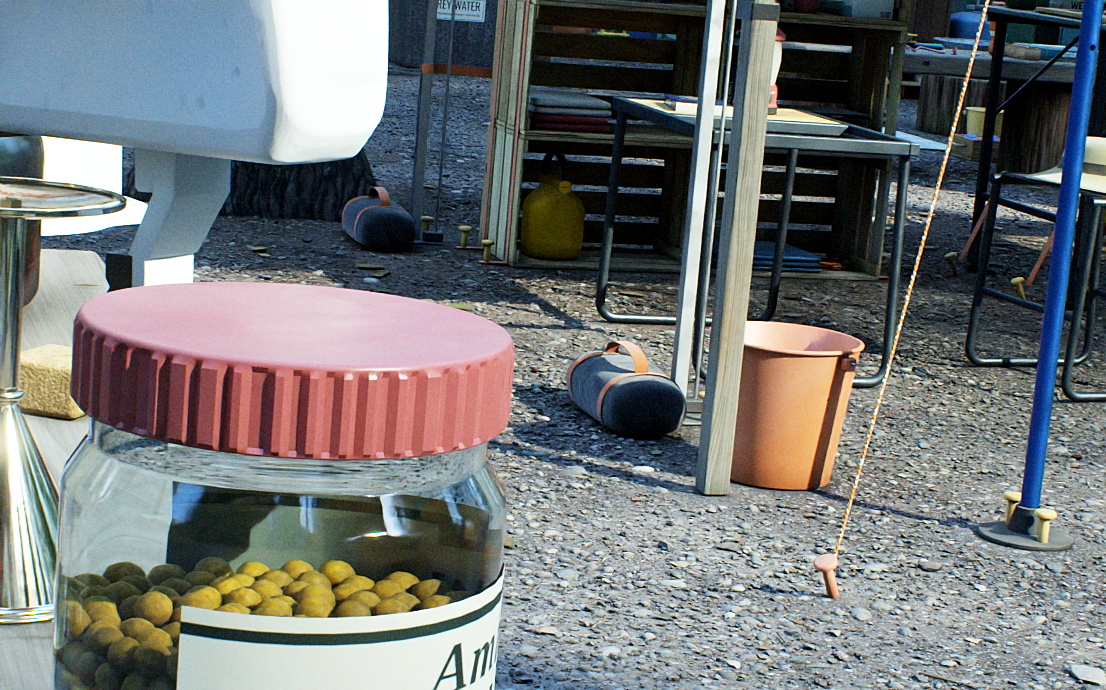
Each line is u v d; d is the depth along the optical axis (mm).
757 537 3684
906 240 7202
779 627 3240
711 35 4318
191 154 600
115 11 605
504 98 6136
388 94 10426
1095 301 5337
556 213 6098
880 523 3840
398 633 408
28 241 1032
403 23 11973
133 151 7728
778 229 5443
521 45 6015
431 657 414
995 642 3263
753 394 3949
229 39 584
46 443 827
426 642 413
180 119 596
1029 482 3787
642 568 3465
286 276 5643
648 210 6454
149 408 401
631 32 12306
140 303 434
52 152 1255
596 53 6322
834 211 6602
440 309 455
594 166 6385
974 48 3413
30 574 639
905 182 4862
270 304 444
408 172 7802
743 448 3983
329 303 451
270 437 396
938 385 5027
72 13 613
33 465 648
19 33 625
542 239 6114
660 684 2959
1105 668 3190
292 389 396
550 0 5925
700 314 4773
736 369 3874
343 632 403
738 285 3845
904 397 4852
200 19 589
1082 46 3662
